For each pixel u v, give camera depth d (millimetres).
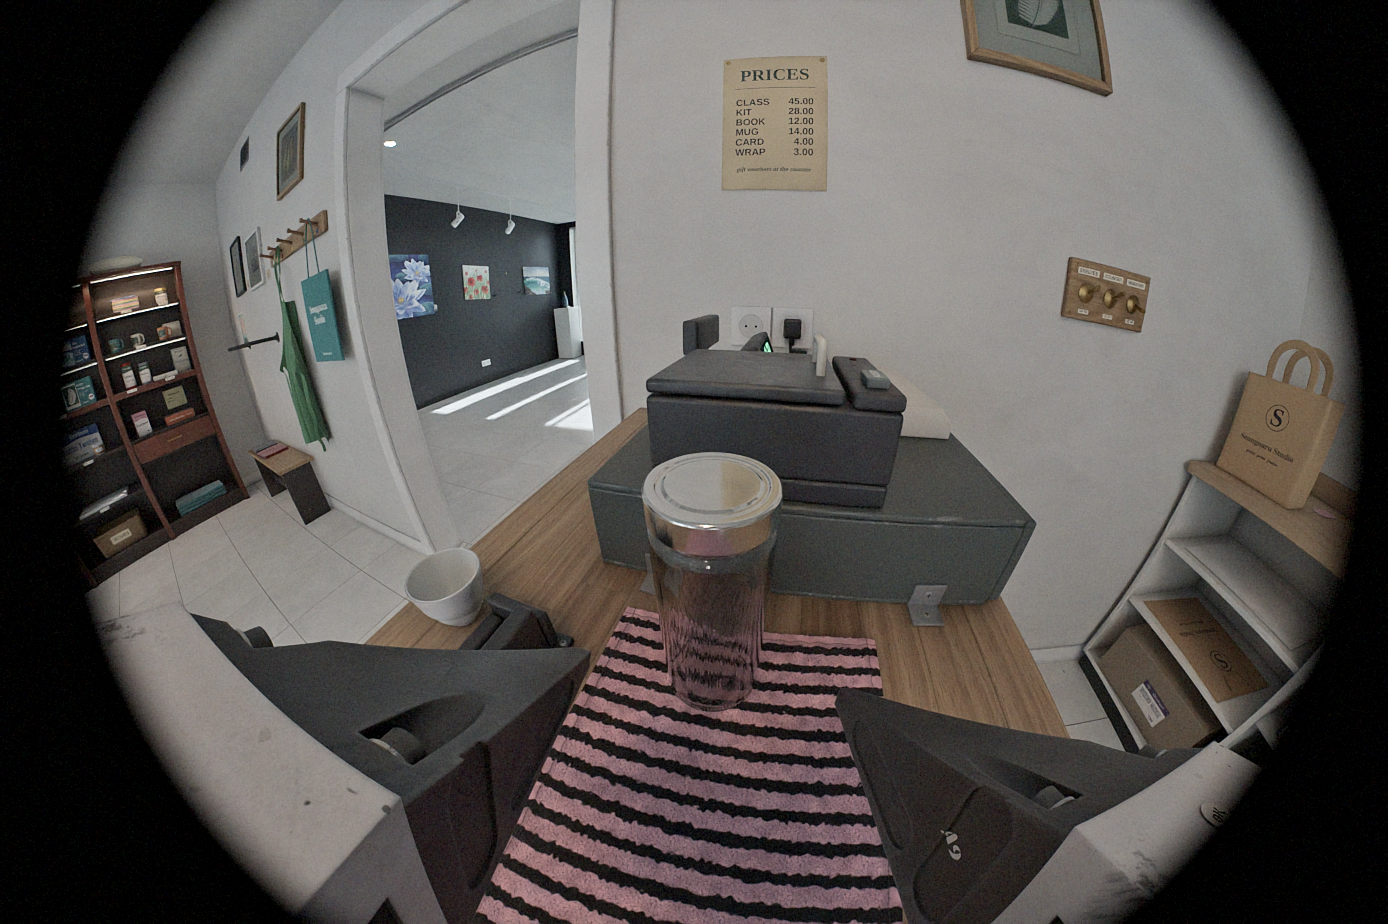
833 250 622
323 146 759
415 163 2245
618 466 336
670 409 271
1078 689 714
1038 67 355
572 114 2065
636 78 561
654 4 484
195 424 1161
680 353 768
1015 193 487
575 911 79
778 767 161
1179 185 339
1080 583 728
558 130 2291
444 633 238
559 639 246
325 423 1341
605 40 520
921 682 208
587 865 103
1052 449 637
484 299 4557
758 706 202
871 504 261
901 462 337
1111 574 691
